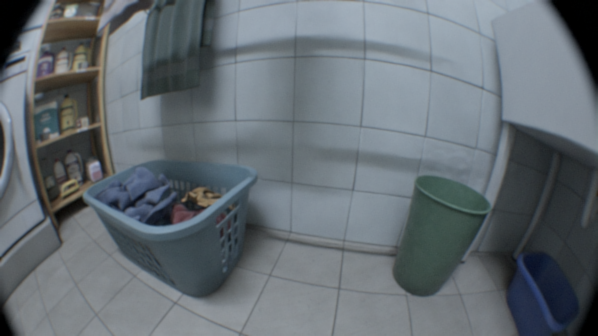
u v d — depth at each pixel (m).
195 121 0.657
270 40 0.484
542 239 0.350
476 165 0.459
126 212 0.453
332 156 0.588
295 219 0.712
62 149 0.650
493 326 0.255
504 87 0.275
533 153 0.341
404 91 0.454
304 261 0.597
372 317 0.399
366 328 0.371
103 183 0.472
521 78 0.191
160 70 0.478
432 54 0.380
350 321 0.395
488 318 0.287
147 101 0.678
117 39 0.568
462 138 0.447
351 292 0.479
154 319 0.336
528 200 0.406
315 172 0.622
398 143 0.518
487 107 0.376
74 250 0.438
